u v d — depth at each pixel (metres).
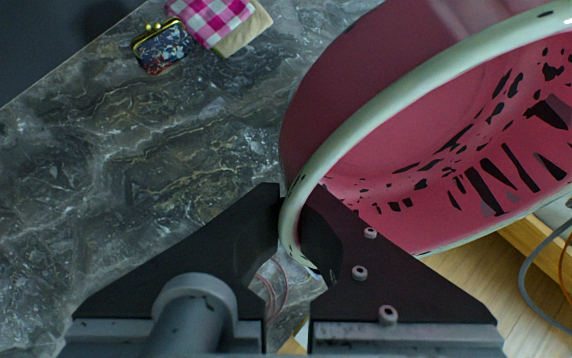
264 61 0.503
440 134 0.180
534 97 0.155
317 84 0.101
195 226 0.439
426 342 0.059
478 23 0.073
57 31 0.427
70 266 0.413
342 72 0.092
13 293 0.399
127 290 0.067
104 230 0.426
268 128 0.480
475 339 0.059
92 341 0.058
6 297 0.398
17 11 0.373
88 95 0.463
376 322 0.062
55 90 0.460
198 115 0.473
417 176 0.209
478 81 0.150
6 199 0.422
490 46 0.061
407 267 0.078
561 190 0.151
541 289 1.298
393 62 0.080
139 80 0.476
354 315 0.063
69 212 0.426
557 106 0.145
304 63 0.510
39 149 0.440
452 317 0.063
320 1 0.538
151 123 0.464
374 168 0.196
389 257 0.082
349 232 0.094
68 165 0.439
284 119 0.121
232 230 0.094
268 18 0.508
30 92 0.455
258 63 0.501
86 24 0.453
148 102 0.470
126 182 0.442
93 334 0.057
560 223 0.897
